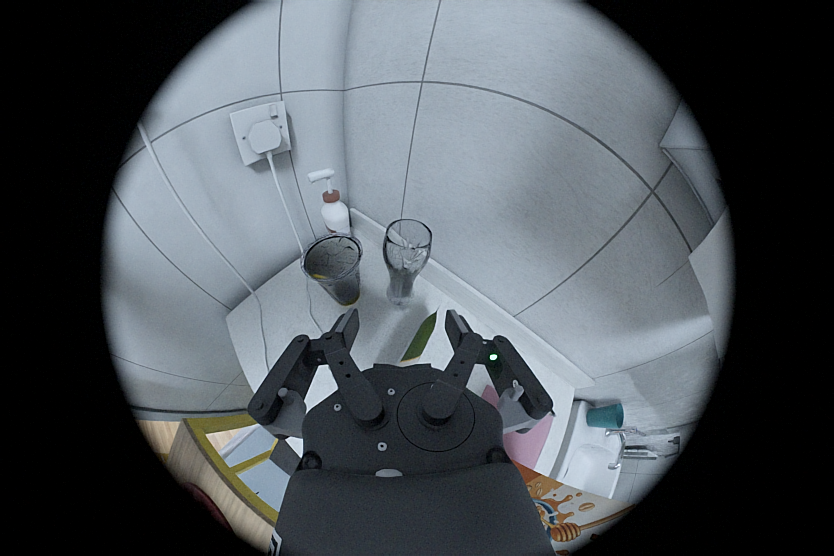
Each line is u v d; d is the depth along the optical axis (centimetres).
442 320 30.7
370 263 36.1
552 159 10.4
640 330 9.0
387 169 24.6
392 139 20.0
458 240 25.2
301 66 8.2
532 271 19.5
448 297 34.2
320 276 18.4
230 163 10.8
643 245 6.7
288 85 9.5
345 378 5.4
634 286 8.9
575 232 12.8
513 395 5.3
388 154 22.4
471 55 6.8
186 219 8.0
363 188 31.7
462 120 13.2
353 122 21.1
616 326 12.4
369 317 28.4
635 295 9.0
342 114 20.7
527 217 16.1
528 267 19.7
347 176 32.4
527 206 15.3
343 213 26.6
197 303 13.3
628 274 9.3
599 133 5.5
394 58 9.9
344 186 34.3
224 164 10.1
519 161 12.8
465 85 9.9
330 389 19.3
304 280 30.0
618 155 5.2
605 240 10.4
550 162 10.7
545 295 19.9
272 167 15.7
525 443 15.8
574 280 15.5
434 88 11.7
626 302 10.4
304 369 7.5
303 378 6.8
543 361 25.9
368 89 15.0
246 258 21.9
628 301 10.1
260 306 22.3
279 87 8.8
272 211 22.6
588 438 14.8
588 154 7.5
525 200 15.1
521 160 12.6
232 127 7.7
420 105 14.2
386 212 32.1
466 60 7.5
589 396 21.2
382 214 33.3
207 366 16.2
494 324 29.8
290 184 22.7
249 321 21.2
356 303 29.6
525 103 8.3
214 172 9.3
